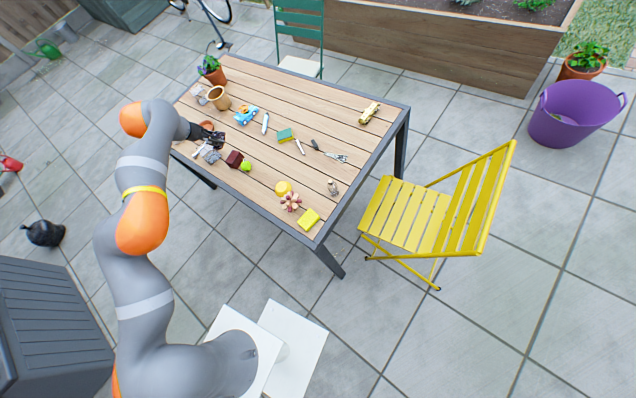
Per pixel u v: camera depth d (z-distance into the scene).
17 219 2.677
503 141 1.769
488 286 1.413
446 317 1.396
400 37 2.073
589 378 1.163
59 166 2.925
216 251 1.928
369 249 1.659
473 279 1.445
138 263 0.727
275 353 1.002
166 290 0.716
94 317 1.928
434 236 1.159
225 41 3.242
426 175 1.793
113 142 2.878
